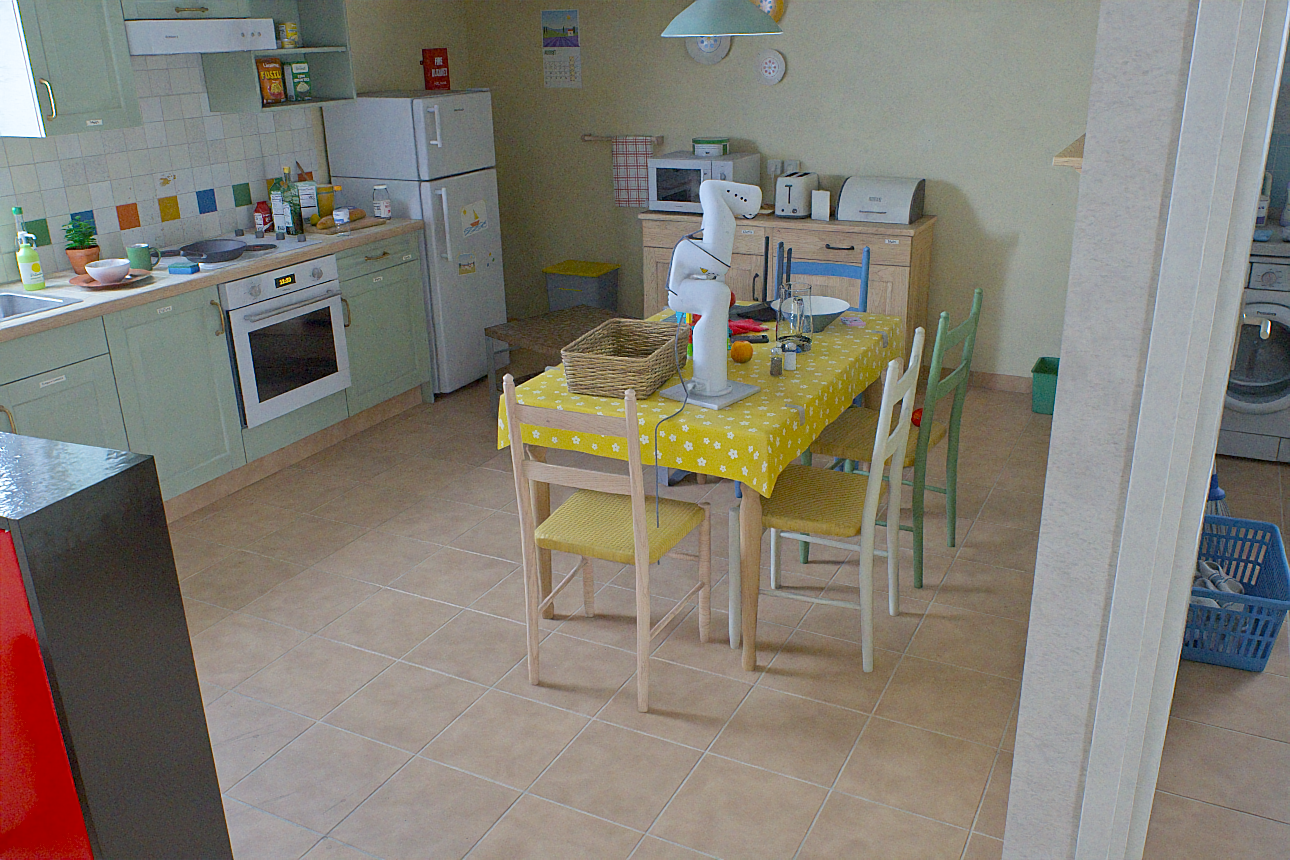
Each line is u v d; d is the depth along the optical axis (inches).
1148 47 64.55
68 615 75.93
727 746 110.30
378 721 115.71
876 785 104.16
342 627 134.06
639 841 97.93
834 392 127.34
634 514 108.17
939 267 210.25
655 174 214.28
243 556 152.83
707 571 125.36
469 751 110.56
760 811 101.14
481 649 128.57
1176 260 67.15
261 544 156.25
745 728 113.02
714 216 117.07
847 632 130.12
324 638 131.86
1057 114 191.91
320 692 121.03
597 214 241.36
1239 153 64.17
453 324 211.21
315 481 177.55
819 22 205.67
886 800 102.13
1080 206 69.11
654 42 222.13
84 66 149.24
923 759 107.62
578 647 128.45
